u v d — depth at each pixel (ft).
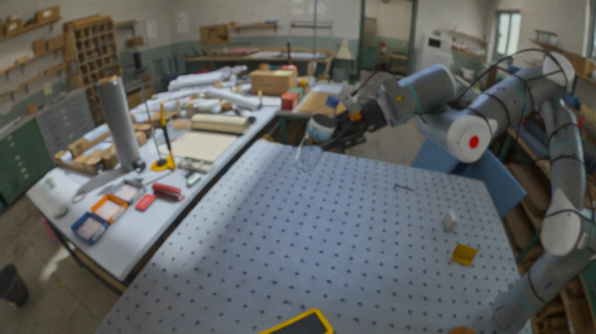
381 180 3.587
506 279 1.954
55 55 7.826
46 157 7.477
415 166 5.901
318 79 8.533
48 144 7.503
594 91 2.868
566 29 3.543
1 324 2.004
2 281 2.640
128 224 2.696
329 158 4.103
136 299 1.884
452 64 11.784
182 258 2.379
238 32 14.717
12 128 5.540
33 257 4.180
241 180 3.577
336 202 3.208
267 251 2.523
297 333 1.689
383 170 3.812
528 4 5.380
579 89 3.556
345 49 6.780
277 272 2.304
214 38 15.363
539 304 1.180
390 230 2.748
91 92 9.763
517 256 4.281
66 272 4.168
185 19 15.051
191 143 4.491
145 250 2.461
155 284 2.067
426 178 3.624
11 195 5.605
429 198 3.214
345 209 3.072
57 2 6.560
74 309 3.433
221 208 3.068
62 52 8.209
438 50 10.587
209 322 1.811
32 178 6.769
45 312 3.042
